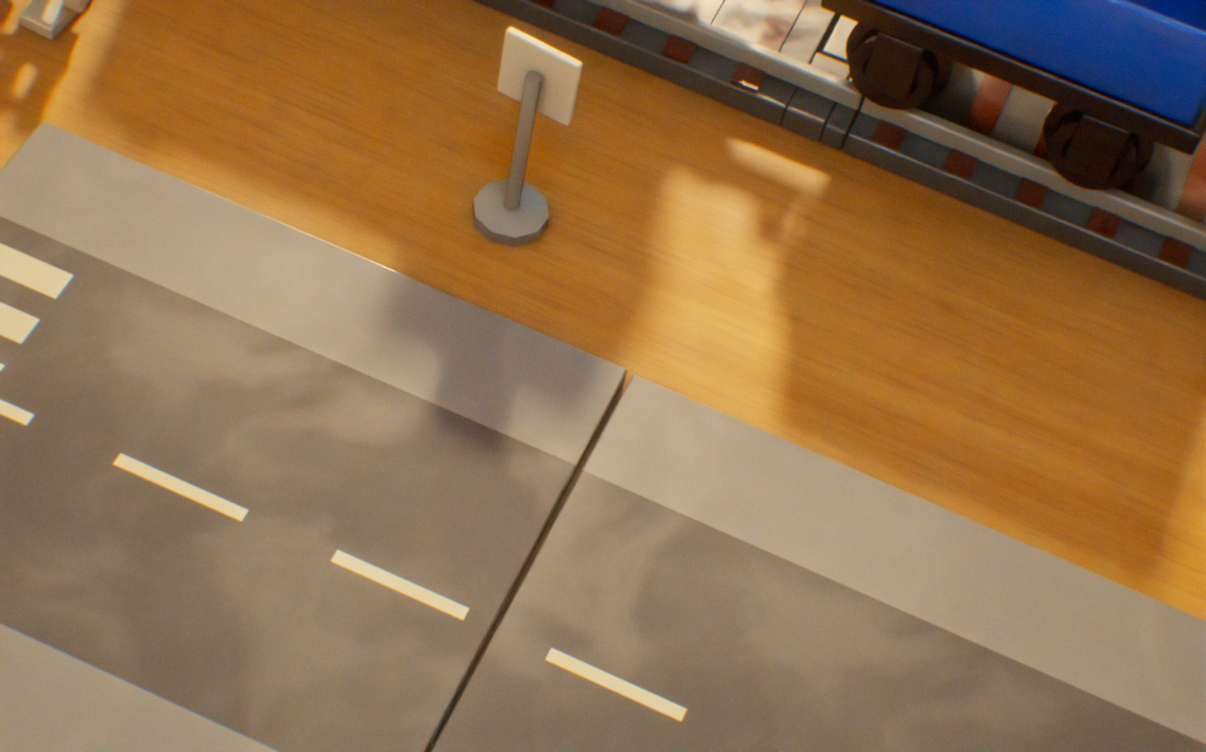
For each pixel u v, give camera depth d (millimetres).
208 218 445
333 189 458
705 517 419
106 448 410
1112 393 454
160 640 388
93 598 391
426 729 385
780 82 485
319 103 472
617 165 473
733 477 425
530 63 429
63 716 377
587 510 416
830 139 482
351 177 461
